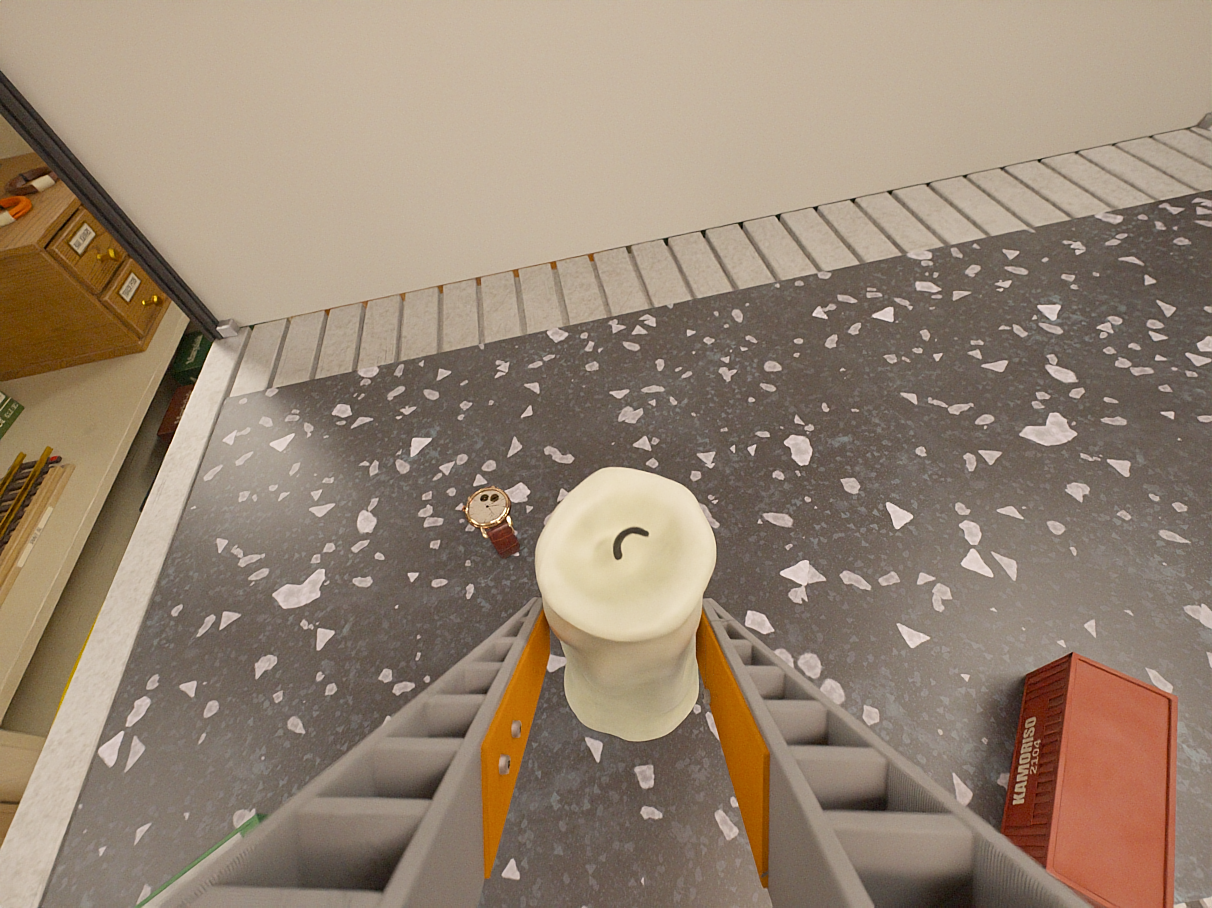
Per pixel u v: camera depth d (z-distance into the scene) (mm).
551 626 138
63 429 996
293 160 595
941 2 581
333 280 715
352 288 729
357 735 398
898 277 634
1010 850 60
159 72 516
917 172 736
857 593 416
